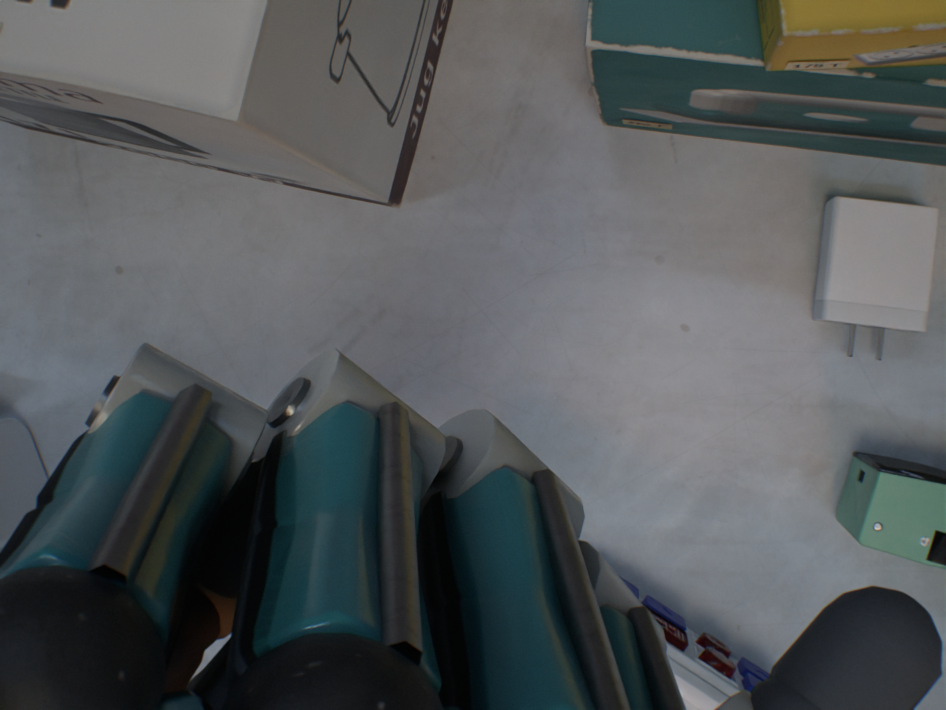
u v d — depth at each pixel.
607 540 0.531
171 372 0.070
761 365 0.523
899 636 0.085
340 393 0.076
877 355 0.501
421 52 0.506
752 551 0.522
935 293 0.512
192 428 0.065
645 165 0.532
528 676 0.063
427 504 0.082
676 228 0.529
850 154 0.517
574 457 0.534
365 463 0.071
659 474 0.528
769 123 0.472
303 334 0.553
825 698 0.084
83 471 0.062
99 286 0.568
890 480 0.455
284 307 0.554
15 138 0.576
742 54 0.380
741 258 0.525
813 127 0.467
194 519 0.062
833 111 0.431
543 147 0.538
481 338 0.541
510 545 0.075
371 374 0.548
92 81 0.323
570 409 0.535
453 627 0.069
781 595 0.520
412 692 0.052
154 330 0.563
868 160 0.518
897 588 0.512
